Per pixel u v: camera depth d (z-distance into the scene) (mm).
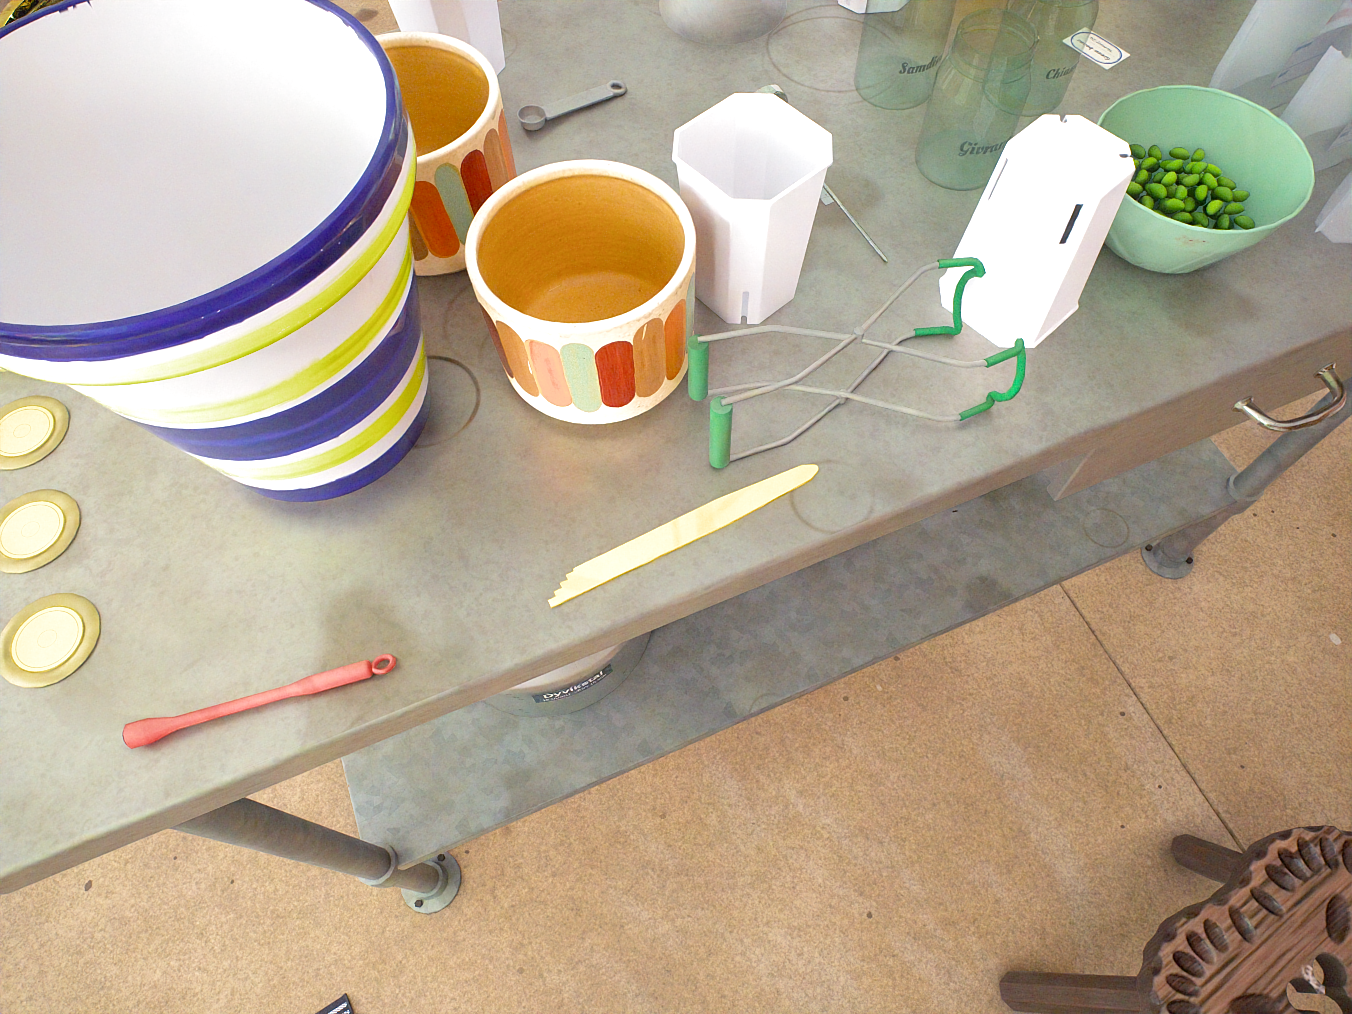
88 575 632
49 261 549
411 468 669
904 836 1386
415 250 713
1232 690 1486
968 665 1514
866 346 716
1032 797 1410
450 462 671
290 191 630
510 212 639
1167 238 682
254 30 543
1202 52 881
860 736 1460
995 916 1331
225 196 625
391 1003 1290
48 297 543
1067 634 1537
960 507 1371
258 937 1334
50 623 613
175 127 582
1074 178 601
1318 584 1573
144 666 599
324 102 564
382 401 588
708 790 1424
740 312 713
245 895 1362
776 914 1337
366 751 1209
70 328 401
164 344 416
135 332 404
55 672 596
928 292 742
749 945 1318
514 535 641
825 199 791
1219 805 1400
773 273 678
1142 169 749
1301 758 1432
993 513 1365
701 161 666
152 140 580
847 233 774
